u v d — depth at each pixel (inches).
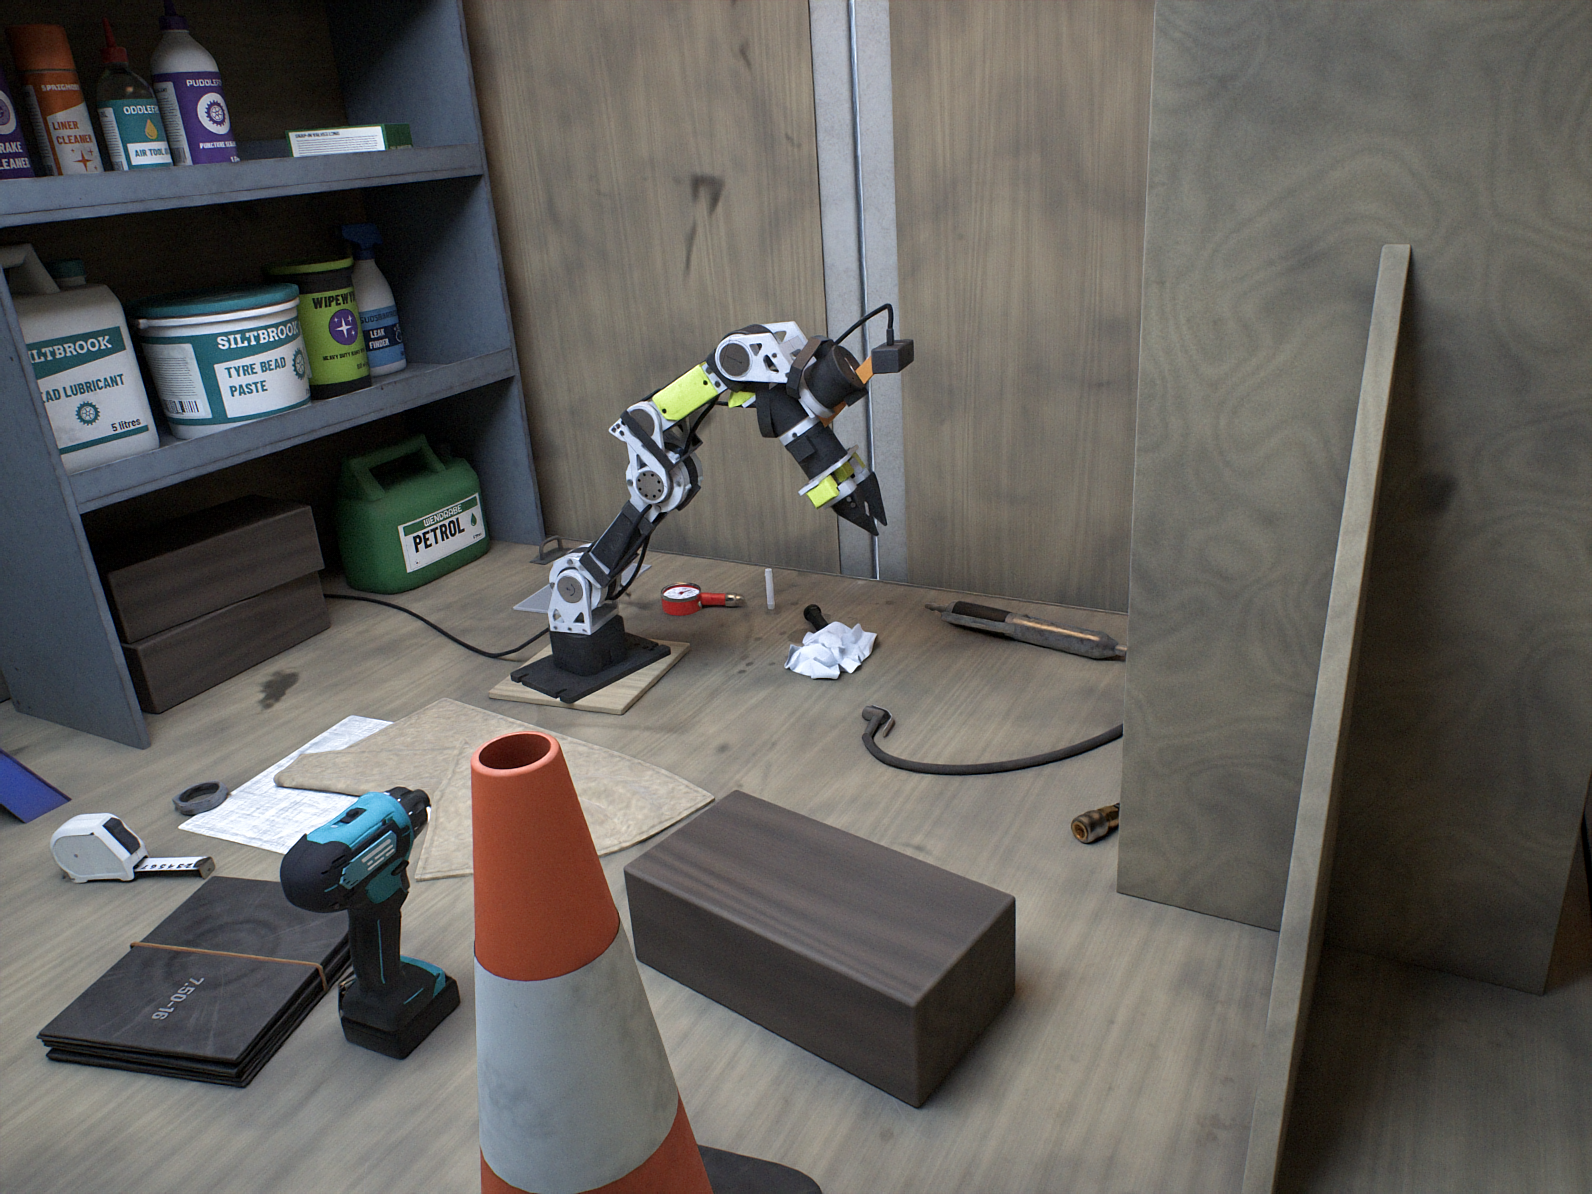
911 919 36.08
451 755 54.78
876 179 64.92
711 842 40.60
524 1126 24.48
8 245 56.24
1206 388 34.86
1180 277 34.07
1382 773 36.57
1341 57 30.26
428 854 47.70
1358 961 38.75
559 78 71.90
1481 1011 36.36
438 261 77.38
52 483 53.04
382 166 66.22
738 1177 31.44
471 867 46.66
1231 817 39.56
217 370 62.33
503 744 23.91
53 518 54.08
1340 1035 35.82
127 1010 38.57
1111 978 38.75
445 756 54.72
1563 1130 32.13
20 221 50.02
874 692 58.71
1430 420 32.34
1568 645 32.76
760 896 37.62
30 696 61.59
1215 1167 31.75
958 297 64.95
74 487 53.42
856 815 48.62
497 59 73.52
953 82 60.86
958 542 70.51
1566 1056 34.51
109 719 58.47
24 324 55.32
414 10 71.04
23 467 53.71
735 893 37.85
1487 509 32.48
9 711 63.08
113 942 43.93
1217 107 32.02
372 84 74.62
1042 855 45.25
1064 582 68.18
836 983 34.51
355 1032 37.81
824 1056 36.09
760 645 64.76
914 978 33.64
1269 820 38.94
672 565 77.25
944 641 63.72
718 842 40.57
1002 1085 34.85
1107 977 38.81
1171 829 40.81
